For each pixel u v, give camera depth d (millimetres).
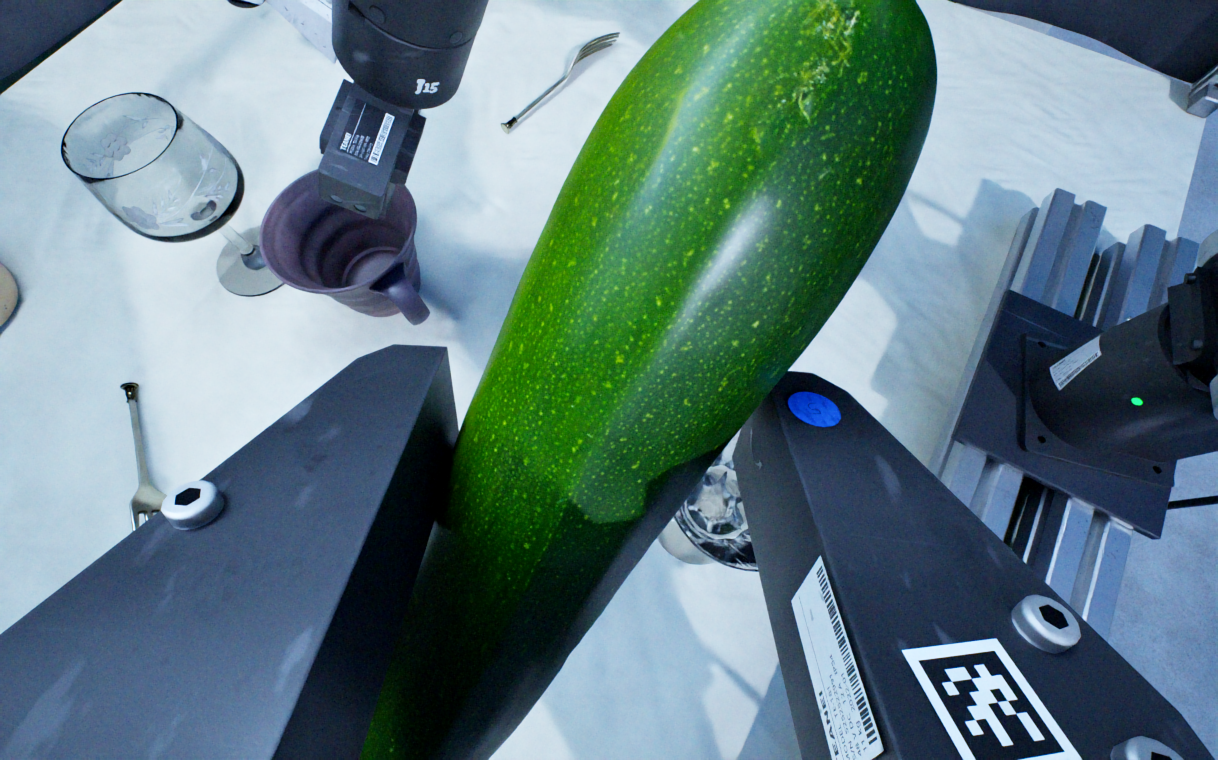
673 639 348
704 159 67
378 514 70
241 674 54
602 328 75
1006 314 377
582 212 77
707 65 68
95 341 427
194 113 512
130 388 405
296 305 437
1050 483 336
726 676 340
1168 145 487
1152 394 279
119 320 434
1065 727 55
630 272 72
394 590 79
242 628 57
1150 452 327
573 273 77
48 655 54
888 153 70
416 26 199
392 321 431
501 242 457
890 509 76
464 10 199
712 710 334
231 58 537
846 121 66
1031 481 382
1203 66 499
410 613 100
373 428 81
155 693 52
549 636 96
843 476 80
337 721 62
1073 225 418
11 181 485
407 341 425
